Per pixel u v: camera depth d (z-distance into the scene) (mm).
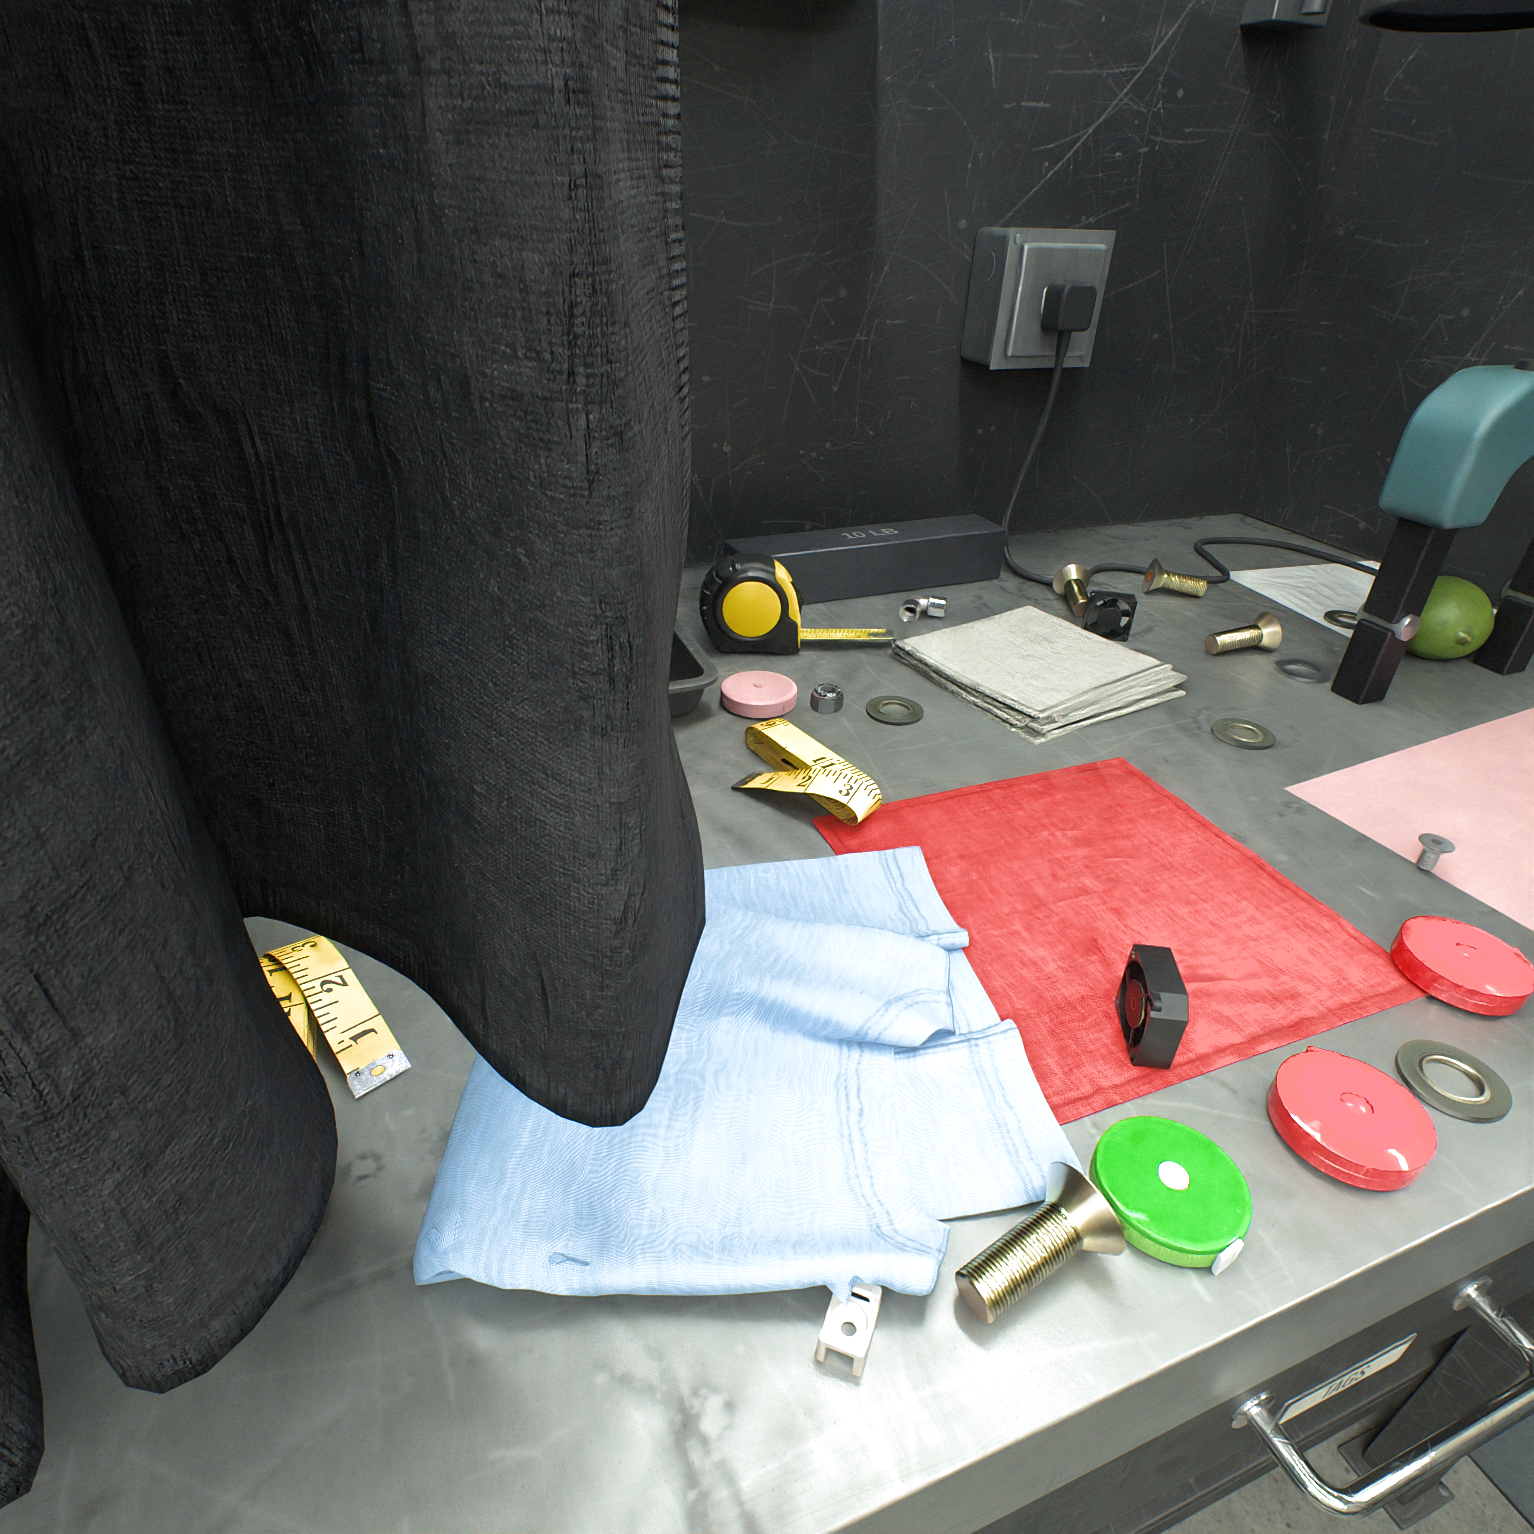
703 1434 244
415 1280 269
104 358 208
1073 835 484
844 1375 258
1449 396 540
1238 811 511
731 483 797
